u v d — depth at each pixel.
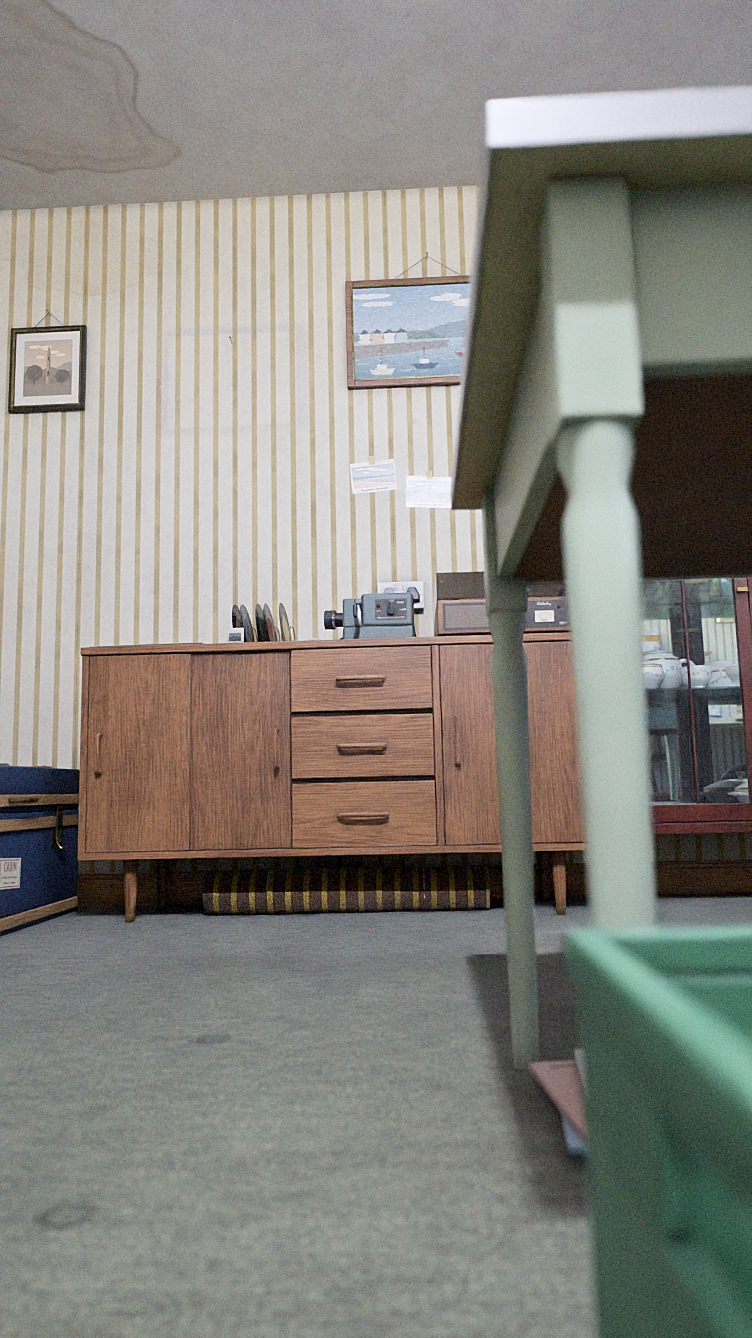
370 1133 0.856
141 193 2.976
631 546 0.527
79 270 3.002
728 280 0.554
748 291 0.552
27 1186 0.758
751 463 0.725
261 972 1.635
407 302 2.920
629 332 0.536
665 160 0.541
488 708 2.289
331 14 2.307
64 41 2.370
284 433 2.889
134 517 2.874
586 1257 0.622
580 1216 0.682
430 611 2.787
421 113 2.653
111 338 2.963
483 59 2.462
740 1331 0.225
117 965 1.736
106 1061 1.109
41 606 2.849
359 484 2.853
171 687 2.338
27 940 2.067
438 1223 0.676
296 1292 0.588
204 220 3.005
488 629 2.336
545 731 2.275
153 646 2.347
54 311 2.986
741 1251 0.374
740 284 0.553
